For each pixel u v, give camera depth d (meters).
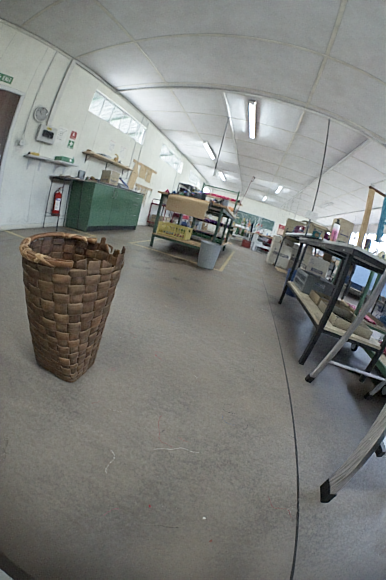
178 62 1.914
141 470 0.427
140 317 1.221
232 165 6.972
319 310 1.294
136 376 0.779
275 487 0.404
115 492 0.346
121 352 0.889
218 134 4.498
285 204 10.799
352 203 5.384
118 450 0.469
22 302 0.991
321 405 0.777
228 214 3.664
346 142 2.455
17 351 0.674
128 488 0.367
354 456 0.339
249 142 4.403
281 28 0.808
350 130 2.054
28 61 1.196
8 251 1.637
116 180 3.756
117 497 0.334
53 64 1.546
